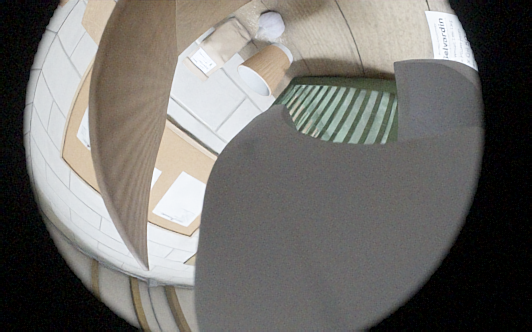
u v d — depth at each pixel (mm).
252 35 339
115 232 379
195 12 77
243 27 321
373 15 100
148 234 491
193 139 503
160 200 490
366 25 122
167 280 628
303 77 348
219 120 545
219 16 152
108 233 351
